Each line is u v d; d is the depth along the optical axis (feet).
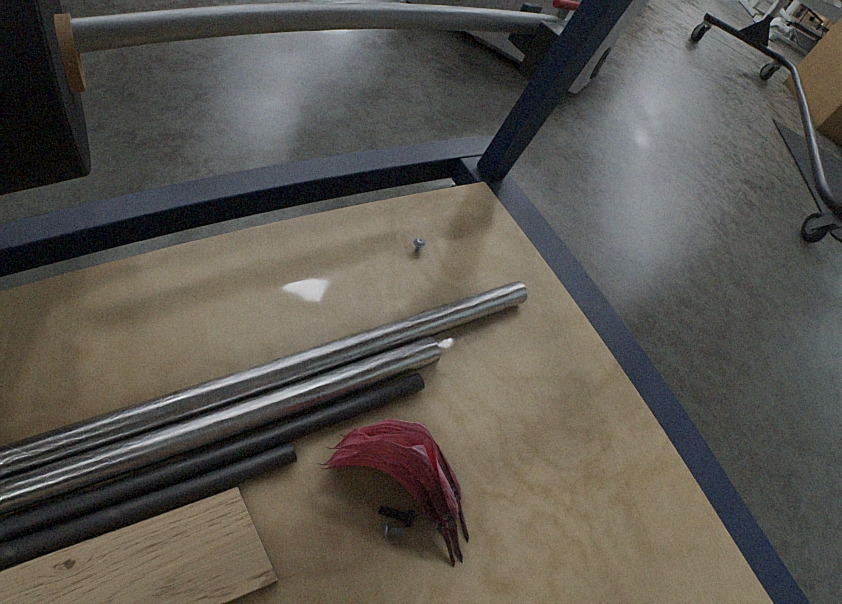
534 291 1.760
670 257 3.260
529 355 1.594
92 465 0.978
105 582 0.883
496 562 1.188
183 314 1.342
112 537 0.940
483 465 1.337
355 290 1.553
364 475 1.235
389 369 1.348
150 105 2.738
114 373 1.187
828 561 2.191
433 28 1.443
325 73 3.378
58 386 1.118
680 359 2.727
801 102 5.433
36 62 0.750
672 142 4.355
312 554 1.087
